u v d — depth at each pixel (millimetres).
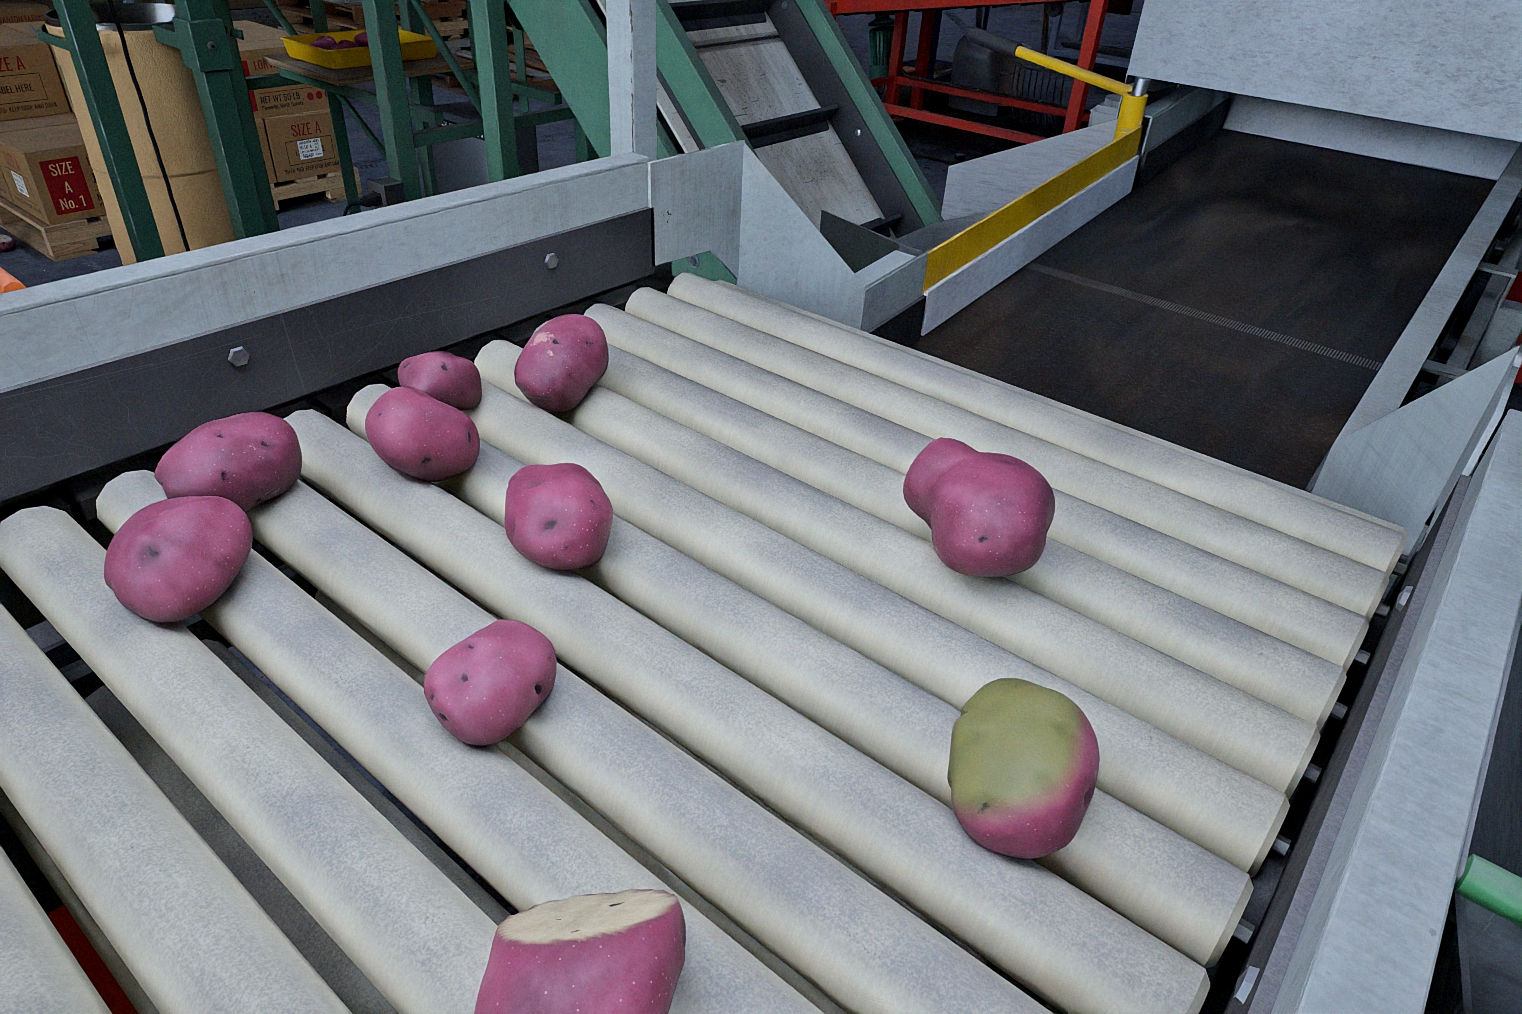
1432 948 287
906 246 1323
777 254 1151
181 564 539
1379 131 1990
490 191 850
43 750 475
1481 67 1498
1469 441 725
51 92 3673
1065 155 1845
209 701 505
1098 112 2195
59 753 472
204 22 1855
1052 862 481
